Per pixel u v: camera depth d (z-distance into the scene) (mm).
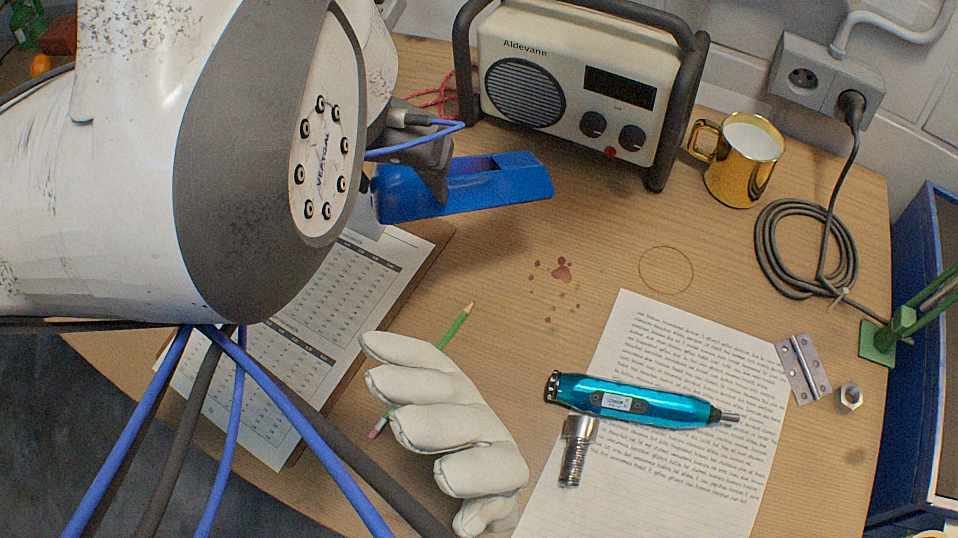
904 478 441
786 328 553
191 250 118
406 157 322
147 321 156
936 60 487
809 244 609
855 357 529
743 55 647
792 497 456
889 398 551
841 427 488
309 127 140
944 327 475
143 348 557
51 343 1539
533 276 596
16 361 1493
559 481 467
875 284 576
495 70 624
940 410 426
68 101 116
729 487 467
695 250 608
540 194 481
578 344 554
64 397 1429
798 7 546
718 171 614
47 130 114
